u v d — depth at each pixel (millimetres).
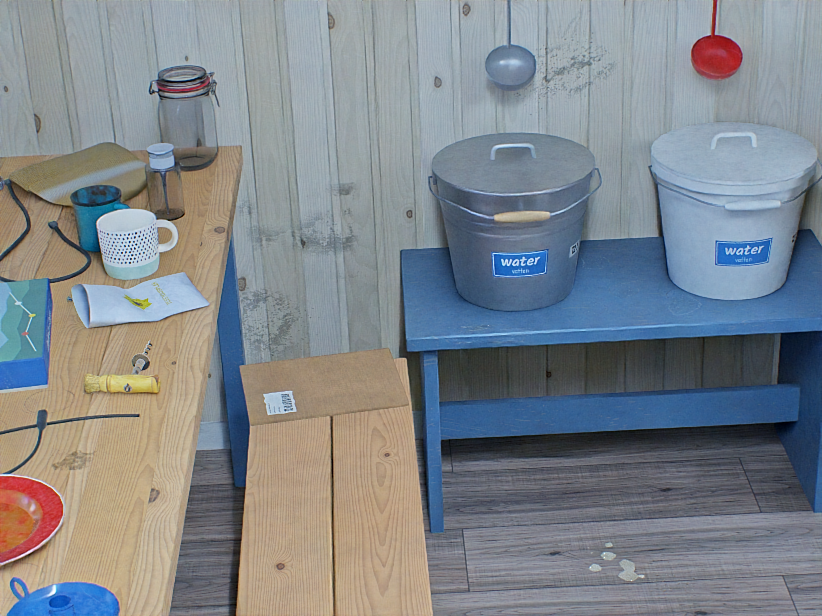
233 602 3031
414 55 3155
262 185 3259
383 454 2653
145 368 2314
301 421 2759
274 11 3099
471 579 3067
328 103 3193
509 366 3468
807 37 3160
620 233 3343
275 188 3263
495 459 3446
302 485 2578
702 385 3509
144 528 1956
